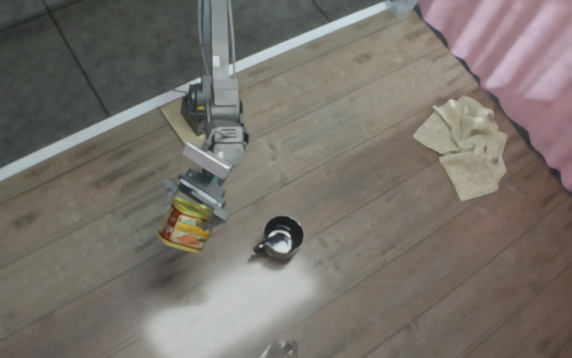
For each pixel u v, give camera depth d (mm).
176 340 1329
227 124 1144
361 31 1860
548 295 1571
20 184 1415
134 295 1355
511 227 1645
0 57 2591
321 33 1826
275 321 1395
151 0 2905
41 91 2556
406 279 1510
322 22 3057
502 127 1803
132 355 1294
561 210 1709
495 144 1688
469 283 1540
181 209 1153
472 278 1548
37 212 1393
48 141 2457
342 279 1476
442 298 1505
